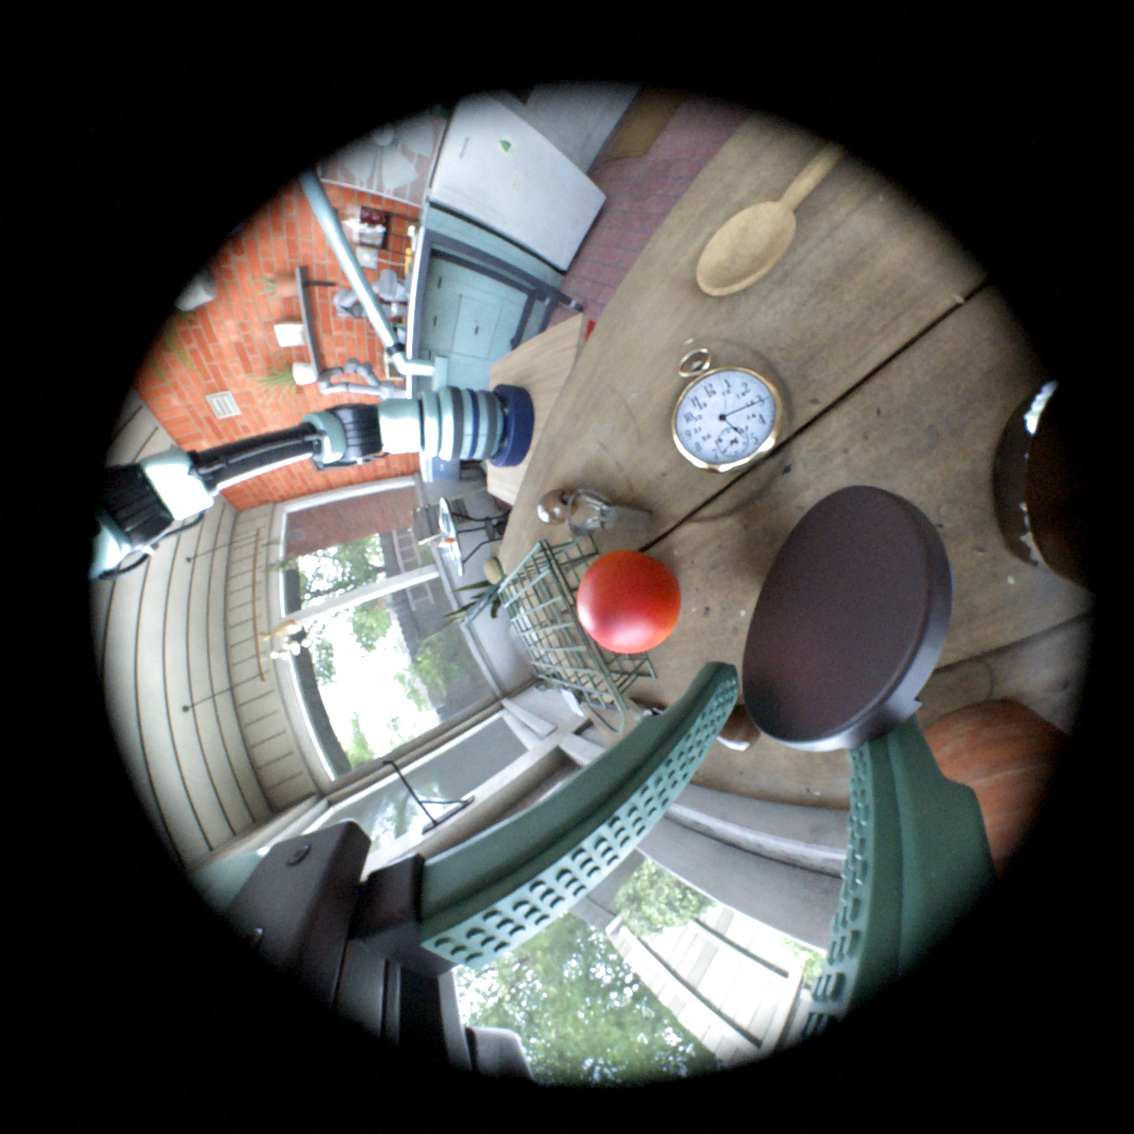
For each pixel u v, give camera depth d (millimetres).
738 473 75
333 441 125
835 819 54
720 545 92
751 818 97
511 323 766
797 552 53
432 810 379
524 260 441
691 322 54
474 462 2059
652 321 64
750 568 84
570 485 151
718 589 99
